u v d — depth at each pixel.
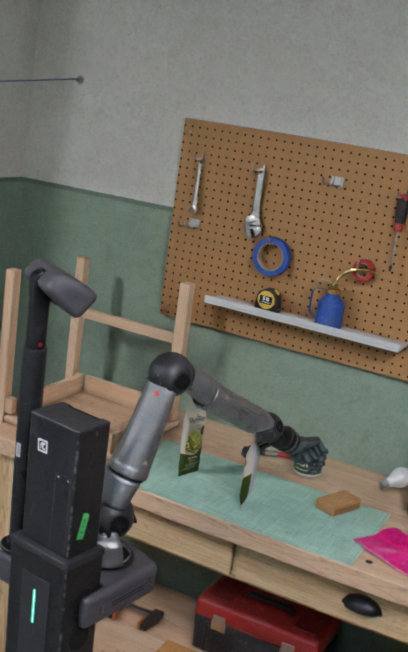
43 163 2.996
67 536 1.802
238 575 2.271
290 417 2.732
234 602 2.638
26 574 1.870
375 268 2.499
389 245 2.469
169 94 2.728
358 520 2.296
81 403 2.776
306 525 2.230
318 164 2.523
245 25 2.572
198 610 2.649
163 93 2.737
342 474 2.577
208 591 2.678
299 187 2.562
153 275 2.871
